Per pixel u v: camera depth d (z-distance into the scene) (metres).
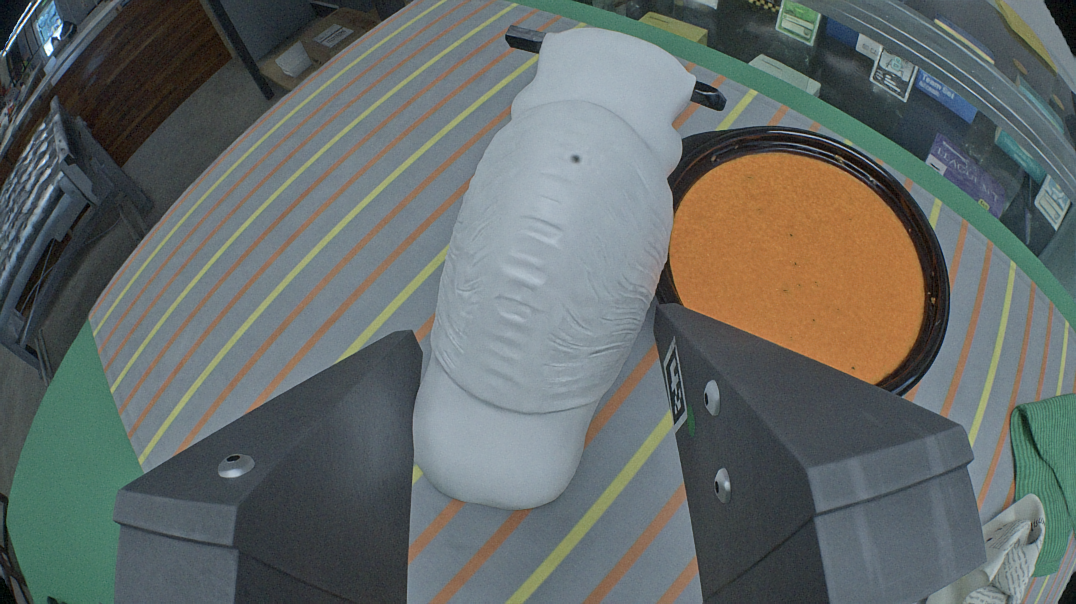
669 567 0.244
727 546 0.079
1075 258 0.573
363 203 0.387
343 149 0.422
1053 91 0.399
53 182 0.897
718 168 0.292
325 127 0.443
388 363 0.117
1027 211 0.541
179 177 1.909
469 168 0.385
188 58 1.931
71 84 1.403
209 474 0.060
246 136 0.466
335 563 0.074
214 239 0.403
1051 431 0.203
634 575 0.245
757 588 0.064
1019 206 0.667
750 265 0.261
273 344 0.341
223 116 2.057
